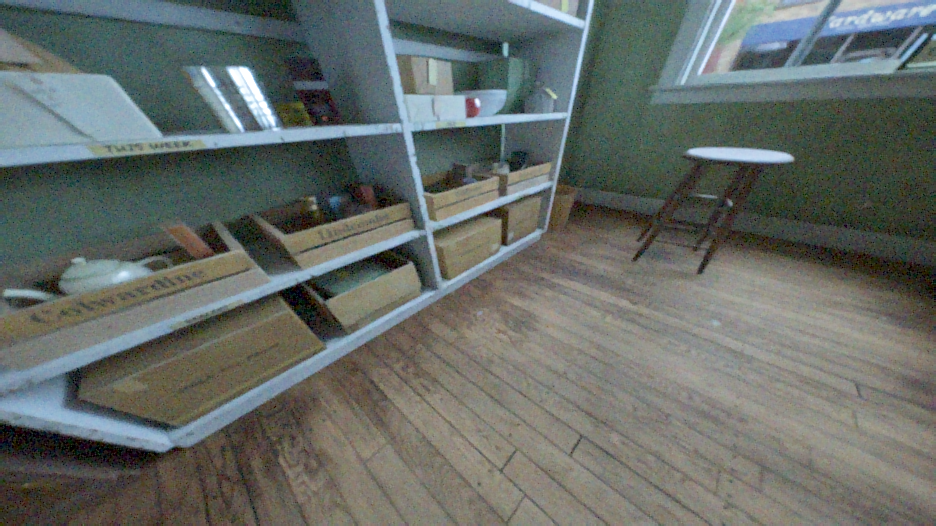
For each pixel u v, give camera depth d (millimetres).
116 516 539
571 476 579
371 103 624
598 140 1858
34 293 444
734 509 525
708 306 1047
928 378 758
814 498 537
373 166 796
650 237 1247
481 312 1049
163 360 519
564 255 1432
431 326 989
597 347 884
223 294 532
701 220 1737
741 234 1603
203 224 643
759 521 509
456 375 805
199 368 567
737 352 852
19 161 301
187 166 616
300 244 593
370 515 531
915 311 994
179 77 545
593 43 1508
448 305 1092
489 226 1118
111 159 536
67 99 310
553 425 672
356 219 661
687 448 620
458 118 730
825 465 584
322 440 655
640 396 733
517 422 680
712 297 1095
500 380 786
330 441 652
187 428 609
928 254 1237
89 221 554
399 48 796
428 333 958
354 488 570
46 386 459
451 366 833
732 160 910
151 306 462
